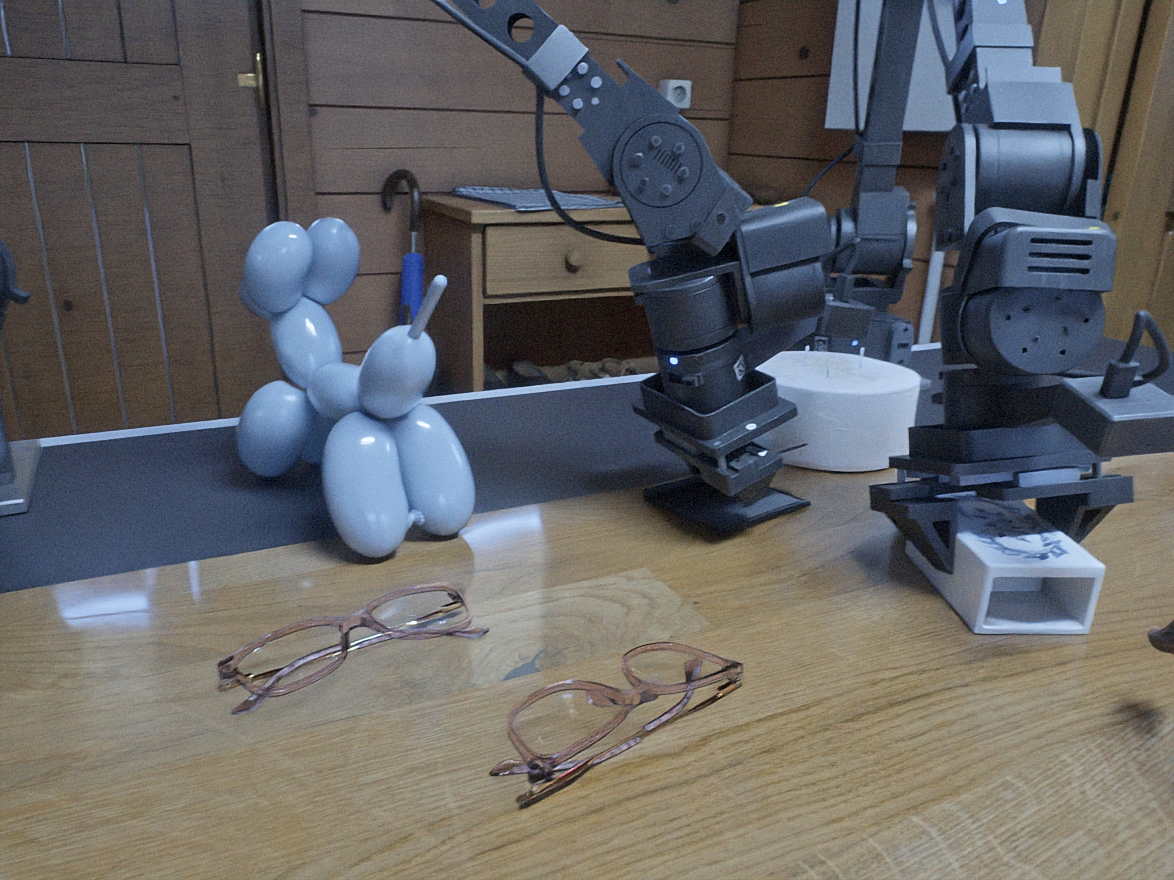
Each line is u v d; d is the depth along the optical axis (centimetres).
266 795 37.1
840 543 61.3
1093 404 42.3
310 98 179.7
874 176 88.9
